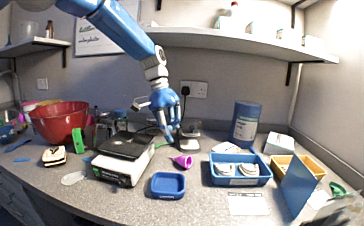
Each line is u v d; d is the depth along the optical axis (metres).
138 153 0.375
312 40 0.436
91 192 0.303
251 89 0.726
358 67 0.307
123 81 0.768
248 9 0.611
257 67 0.691
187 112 0.788
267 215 0.268
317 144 0.505
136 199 0.312
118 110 0.552
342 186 0.286
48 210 0.463
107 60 0.741
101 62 0.746
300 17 0.583
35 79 0.811
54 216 0.491
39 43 0.529
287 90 0.707
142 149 0.397
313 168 0.399
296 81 0.687
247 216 0.273
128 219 0.253
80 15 0.208
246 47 0.531
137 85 0.768
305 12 0.561
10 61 0.786
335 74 0.424
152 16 0.661
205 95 0.747
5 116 0.751
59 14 0.669
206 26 0.658
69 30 0.699
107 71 0.758
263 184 0.371
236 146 0.569
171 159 0.501
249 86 0.723
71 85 0.799
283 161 0.461
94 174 0.348
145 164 0.417
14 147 0.374
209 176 0.421
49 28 0.611
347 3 0.296
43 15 0.670
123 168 0.337
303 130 0.629
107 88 0.786
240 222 0.259
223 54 0.690
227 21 0.461
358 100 0.315
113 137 0.447
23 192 0.361
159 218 0.268
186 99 0.769
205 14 0.641
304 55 0.437
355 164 0.299
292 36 0.448
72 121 0.460
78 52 0.725
